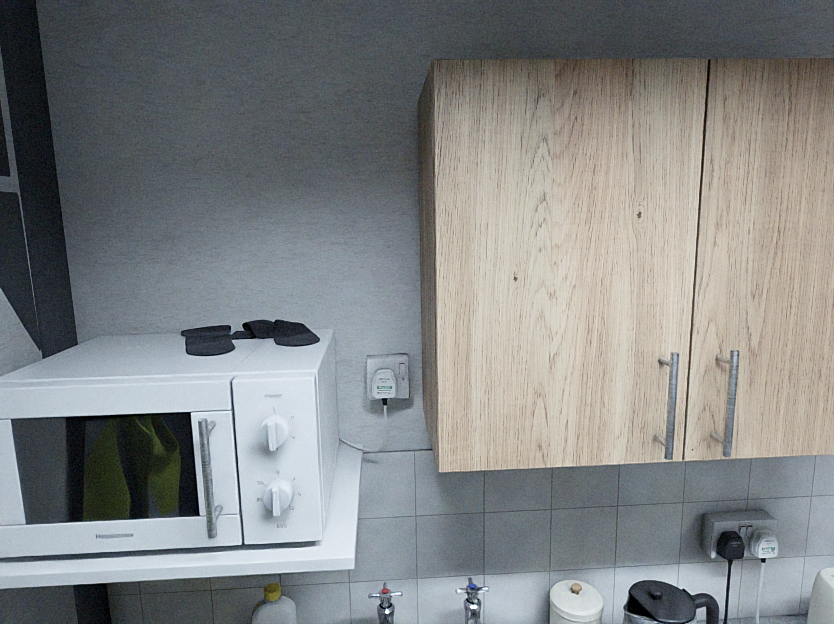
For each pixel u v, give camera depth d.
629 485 1.212
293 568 0.770
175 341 0.983
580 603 1.136
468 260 0.814
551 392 0.856
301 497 0.773
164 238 1.075
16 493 0.748
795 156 0.818
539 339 0.841
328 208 1.085
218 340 0.968
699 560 1.253
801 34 1.084
